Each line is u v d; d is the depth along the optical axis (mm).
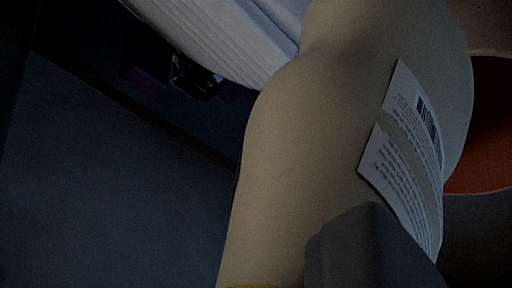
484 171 463
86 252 512
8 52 396
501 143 469
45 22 572
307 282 157
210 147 617
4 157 506
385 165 198
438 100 233
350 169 192
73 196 523
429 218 208
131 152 565
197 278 553
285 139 194
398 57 226
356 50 219
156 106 603
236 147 633
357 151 195
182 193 575
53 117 539
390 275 153
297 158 191
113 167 551
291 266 177
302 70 205
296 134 194
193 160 594
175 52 461
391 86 214
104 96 571
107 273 514
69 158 533
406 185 201
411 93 220
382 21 230
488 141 473
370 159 196
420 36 234
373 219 161
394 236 163
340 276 153
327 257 157
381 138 200
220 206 591
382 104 206
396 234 164
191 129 614
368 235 157
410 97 219
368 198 191
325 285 153
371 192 192
